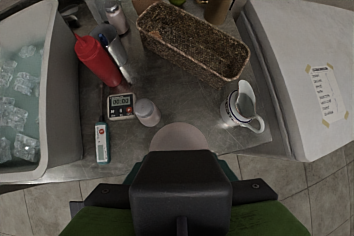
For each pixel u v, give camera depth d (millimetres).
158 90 441
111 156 392
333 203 1200
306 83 477
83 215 53
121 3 505
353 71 519
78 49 270
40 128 233
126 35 475
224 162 134
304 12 563
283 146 520
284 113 508
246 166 1245
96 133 385
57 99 304
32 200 1025
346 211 1181
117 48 379
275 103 535
